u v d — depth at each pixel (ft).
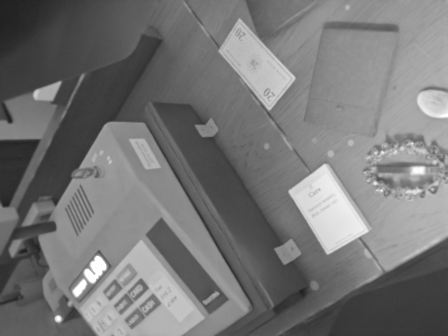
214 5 2.197
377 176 1.690
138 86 2.694
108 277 2.149
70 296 2.405
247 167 2.143
